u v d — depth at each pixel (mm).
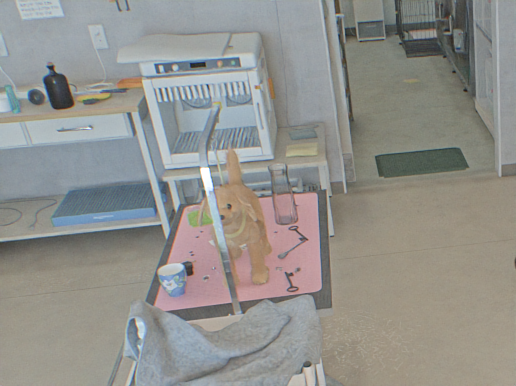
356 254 4083
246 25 4198
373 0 8086
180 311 2242
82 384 3179
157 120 3790
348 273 3908
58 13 4001
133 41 3866
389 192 4775
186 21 4133
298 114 4495
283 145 4231
